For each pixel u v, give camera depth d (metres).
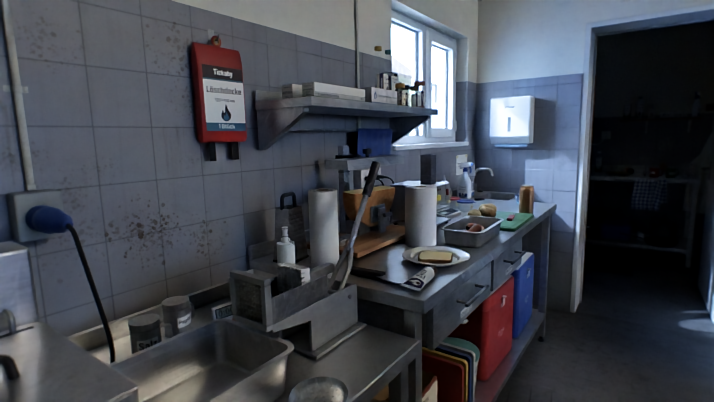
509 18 3.033
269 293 0.866
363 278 1.246
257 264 1.444
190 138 1.271
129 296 1.152
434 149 2.693
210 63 1.258
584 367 2.330
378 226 1.606
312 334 0.991
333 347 1.025
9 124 0.912
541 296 2.588
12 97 0.914
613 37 4.487
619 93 4.522
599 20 2.711
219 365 0.961
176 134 1.233
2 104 0.900
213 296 1.341
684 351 2.477
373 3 2.019
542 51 2.934
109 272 1.104
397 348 1.023
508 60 3.076
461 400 1.476
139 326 0.970
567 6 2.807
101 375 0.507
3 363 0.494
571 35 2.816
